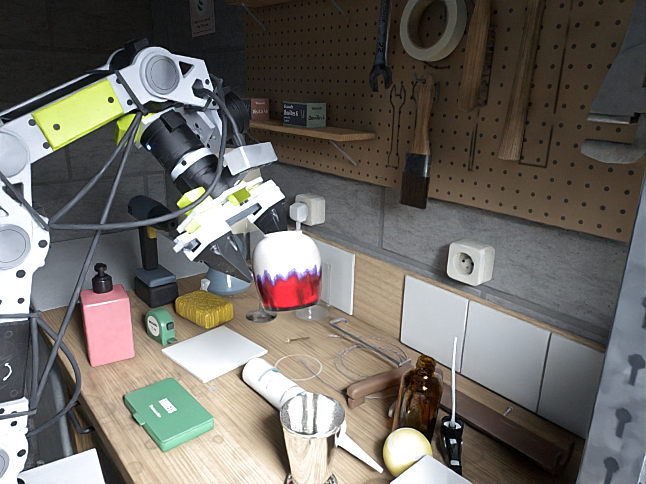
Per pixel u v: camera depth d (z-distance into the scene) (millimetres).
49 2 1528
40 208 508
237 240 1245
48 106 472
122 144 527
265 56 1207
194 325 1083
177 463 695
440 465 614
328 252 1161
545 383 791
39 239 495
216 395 846
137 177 1834
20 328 495
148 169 1851
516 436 755
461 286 915
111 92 513
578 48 661
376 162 983
